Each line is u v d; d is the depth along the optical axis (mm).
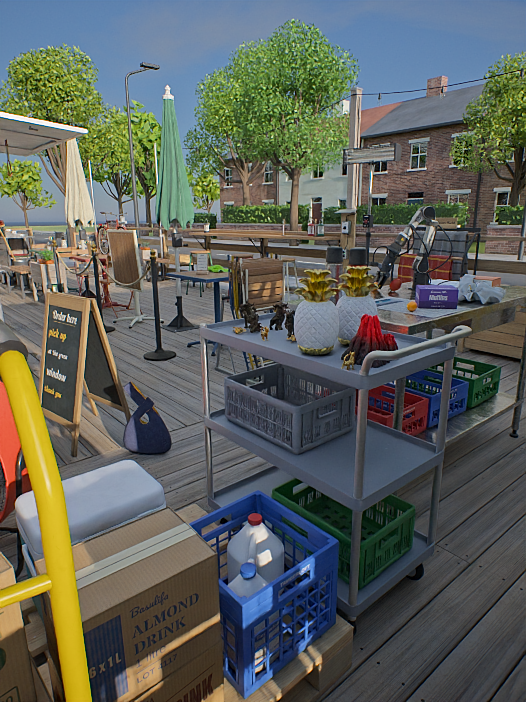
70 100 16105
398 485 1375
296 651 1222
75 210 7165
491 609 1559
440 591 1643
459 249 4815
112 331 5446
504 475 2360
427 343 1215
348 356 1346
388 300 2277
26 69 14775
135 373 3965
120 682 875
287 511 1382
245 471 2420
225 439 2770
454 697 1276
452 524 1990
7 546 1881
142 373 3963
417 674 1340
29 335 5293
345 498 1295
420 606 1573
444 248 4939
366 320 1310
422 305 2070
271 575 1358
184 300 7444
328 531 1481
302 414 1519
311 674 1280
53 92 14604
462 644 1433
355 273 1467
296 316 1408
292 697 1257
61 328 2657
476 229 4725
